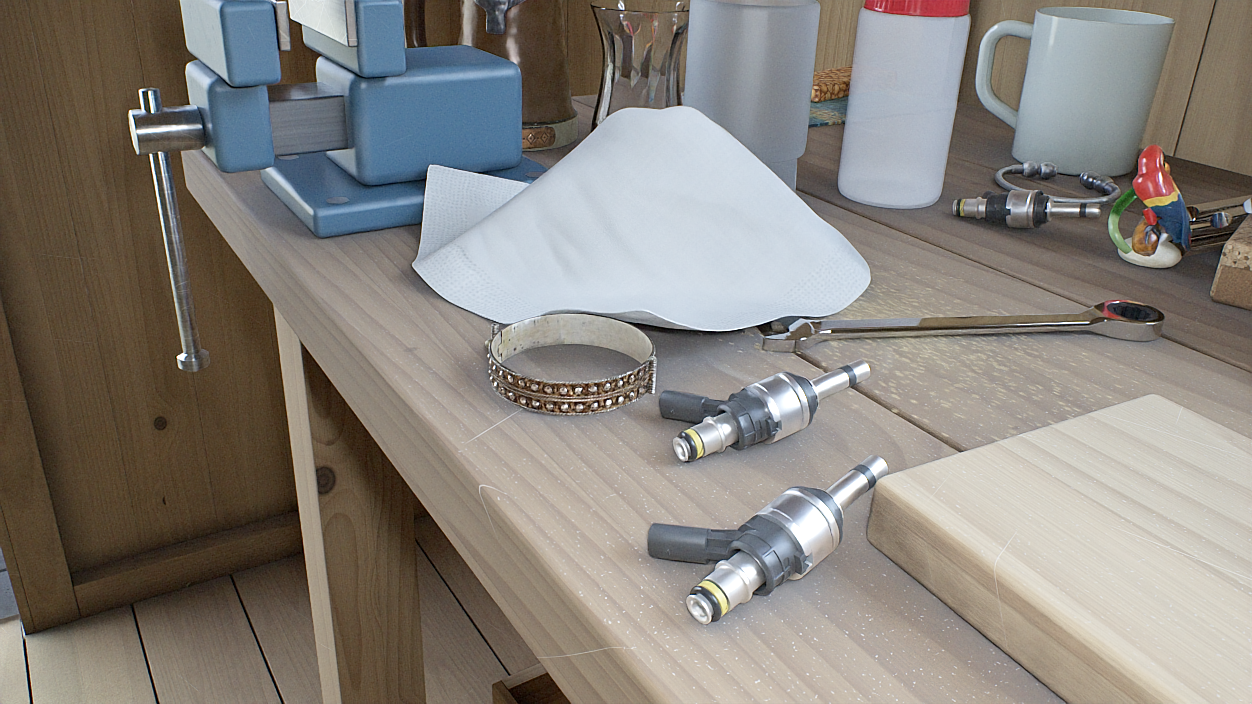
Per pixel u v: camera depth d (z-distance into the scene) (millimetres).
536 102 656
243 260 566
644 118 444
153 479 1541
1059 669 231
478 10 638
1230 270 451
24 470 1395
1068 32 621
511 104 543
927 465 284
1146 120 645
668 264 442
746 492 308
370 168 516
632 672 241
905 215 564
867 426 347
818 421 349
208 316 1488
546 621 282
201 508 1601
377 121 508
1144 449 295
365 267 466
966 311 442
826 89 819
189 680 1418
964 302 452
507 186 538
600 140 451
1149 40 611
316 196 508
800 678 238
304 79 1432
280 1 449
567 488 307
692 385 370
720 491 308
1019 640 240
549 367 380
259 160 490
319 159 570
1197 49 723
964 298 456
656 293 440
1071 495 272
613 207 439
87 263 1375
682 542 269
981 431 347
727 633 251
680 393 341
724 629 252
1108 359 402
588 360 386
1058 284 475
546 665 289
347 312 420
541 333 394
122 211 1373
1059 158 649
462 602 1585
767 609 259
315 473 711
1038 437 300
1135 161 657
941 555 259
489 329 409
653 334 410
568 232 443
